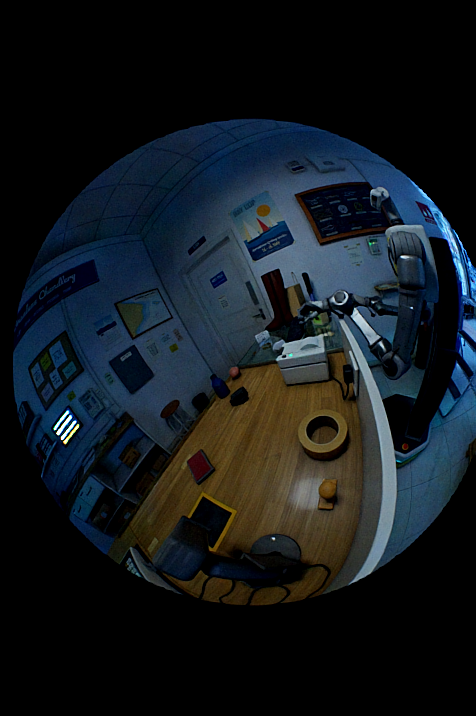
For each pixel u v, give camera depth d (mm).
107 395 1120
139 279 1582
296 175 587
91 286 938
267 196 848
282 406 457
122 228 969
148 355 1696
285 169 560
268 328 1137
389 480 76
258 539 143
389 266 802
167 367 1932
